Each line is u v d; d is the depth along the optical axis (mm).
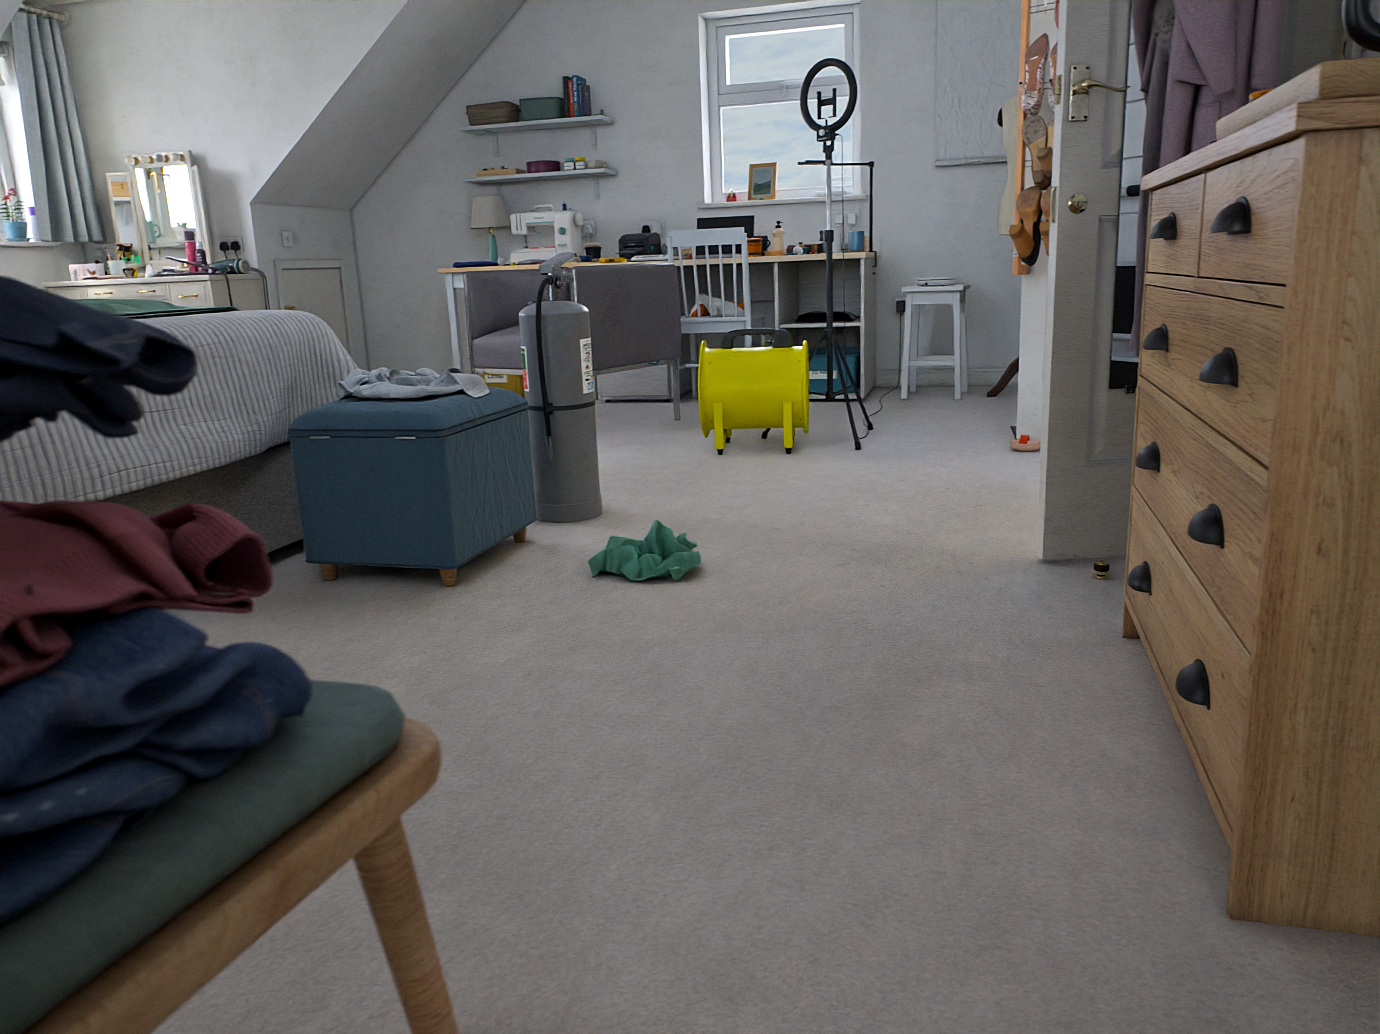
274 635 2083
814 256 5016
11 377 480
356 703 619
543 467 2903
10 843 436
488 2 5524
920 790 1374
